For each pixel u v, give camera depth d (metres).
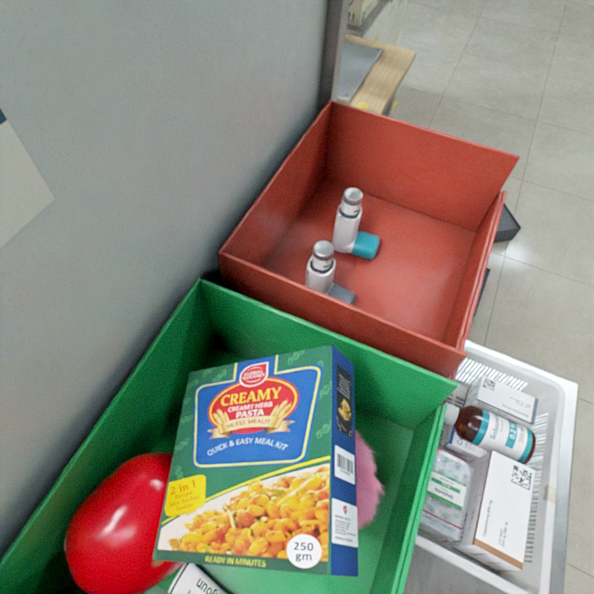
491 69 2.934
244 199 0.422
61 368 0.257
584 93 2.787
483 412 0.639
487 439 0.622
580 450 1.532
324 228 0.557
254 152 0.402
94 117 0.209
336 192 0.595
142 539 0.281
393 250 0.539
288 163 0.451
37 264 0.210
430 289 0.507
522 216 2.169
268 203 0.442
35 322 0.223
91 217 0.233
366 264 0.526
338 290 0.476
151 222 0.288
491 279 1.945
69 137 0.200
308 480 0.239
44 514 0.267
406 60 1.456
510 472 0.584
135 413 0.336
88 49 0.192
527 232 2.109
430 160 0.508
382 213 0.574
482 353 0.683
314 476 0.238
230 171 0.370
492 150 0.465
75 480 0.287
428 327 0.478
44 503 0.264
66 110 0.193
